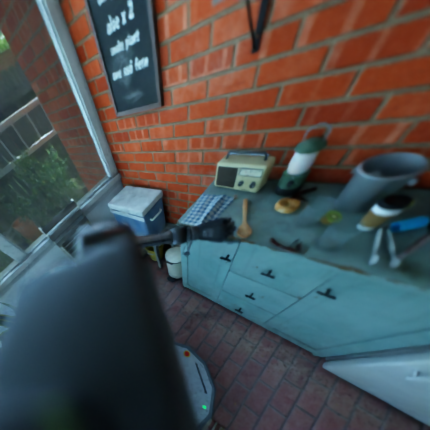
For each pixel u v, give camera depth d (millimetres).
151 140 1103
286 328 1017
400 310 538
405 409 797
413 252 494
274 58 570
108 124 1229
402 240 518
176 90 812
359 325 676
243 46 591
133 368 105
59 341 136
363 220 554
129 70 863
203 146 921
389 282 486
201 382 997
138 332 116
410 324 550
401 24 415
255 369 1132
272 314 991
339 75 516
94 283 155
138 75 854
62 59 992
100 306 139
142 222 1342
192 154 993
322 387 985
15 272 1340
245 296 1034
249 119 721
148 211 1302
